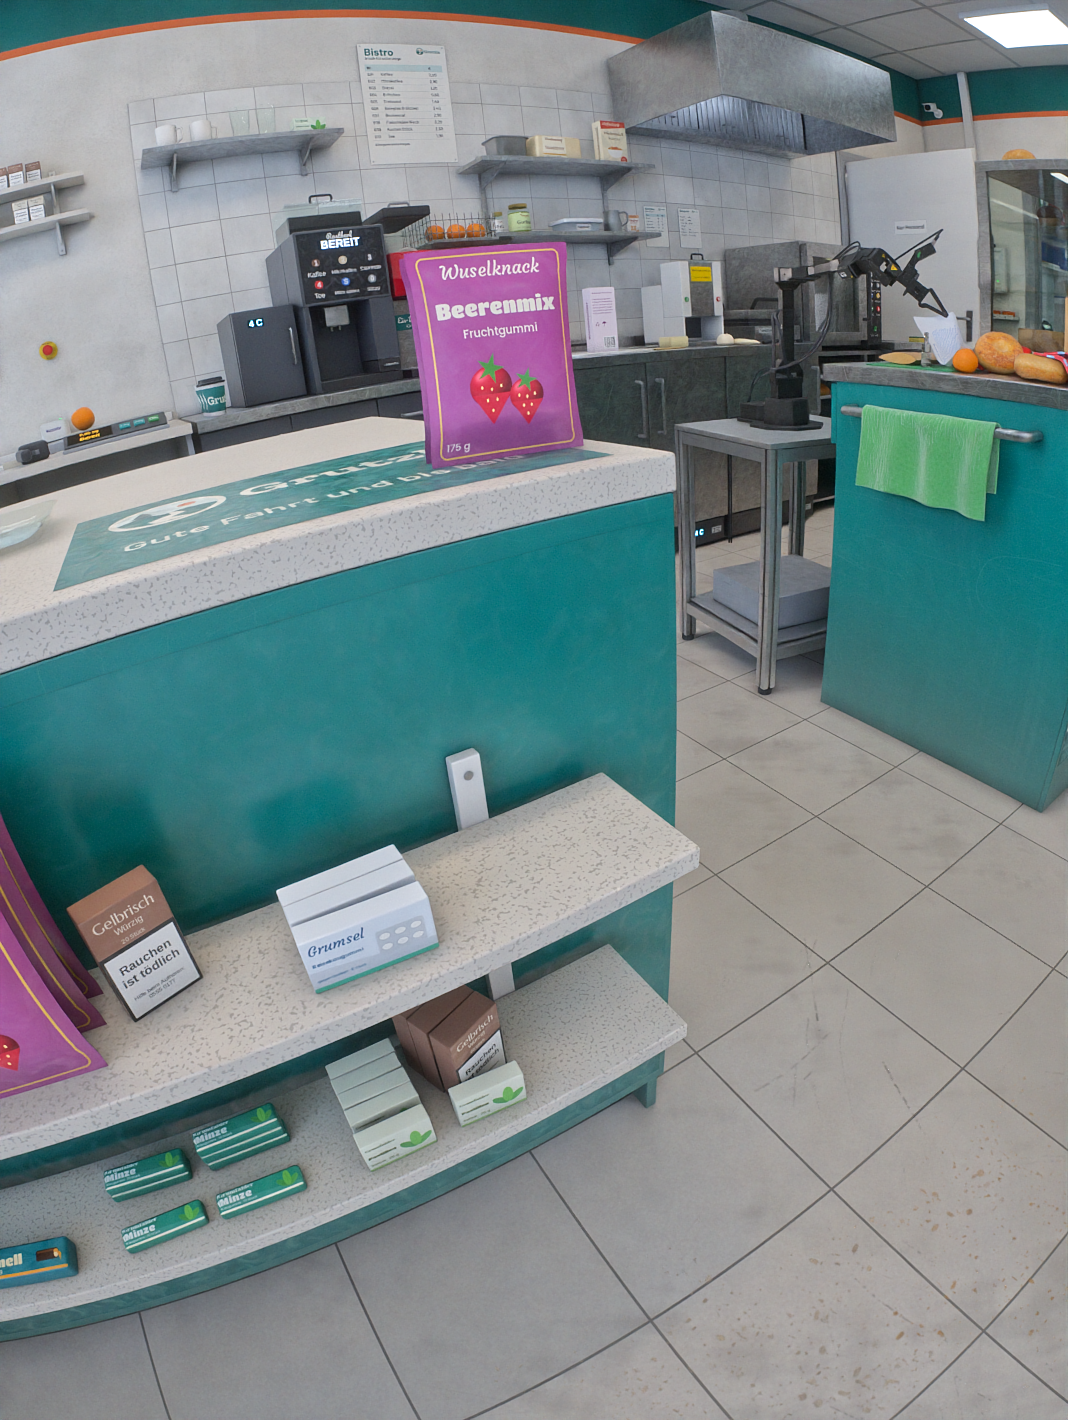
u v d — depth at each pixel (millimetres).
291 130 2280
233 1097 574
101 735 421
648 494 555
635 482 545
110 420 2495
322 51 2268
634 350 2753
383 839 552
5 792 400
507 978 661
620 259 3234
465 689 539
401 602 489
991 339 1321
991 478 1248
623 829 544
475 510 491
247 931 483
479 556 506
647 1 2722
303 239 2117
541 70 2685
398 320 2550
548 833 550
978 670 1451
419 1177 513
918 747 1666
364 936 426
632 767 654
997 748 1454
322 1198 488
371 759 522
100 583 402
